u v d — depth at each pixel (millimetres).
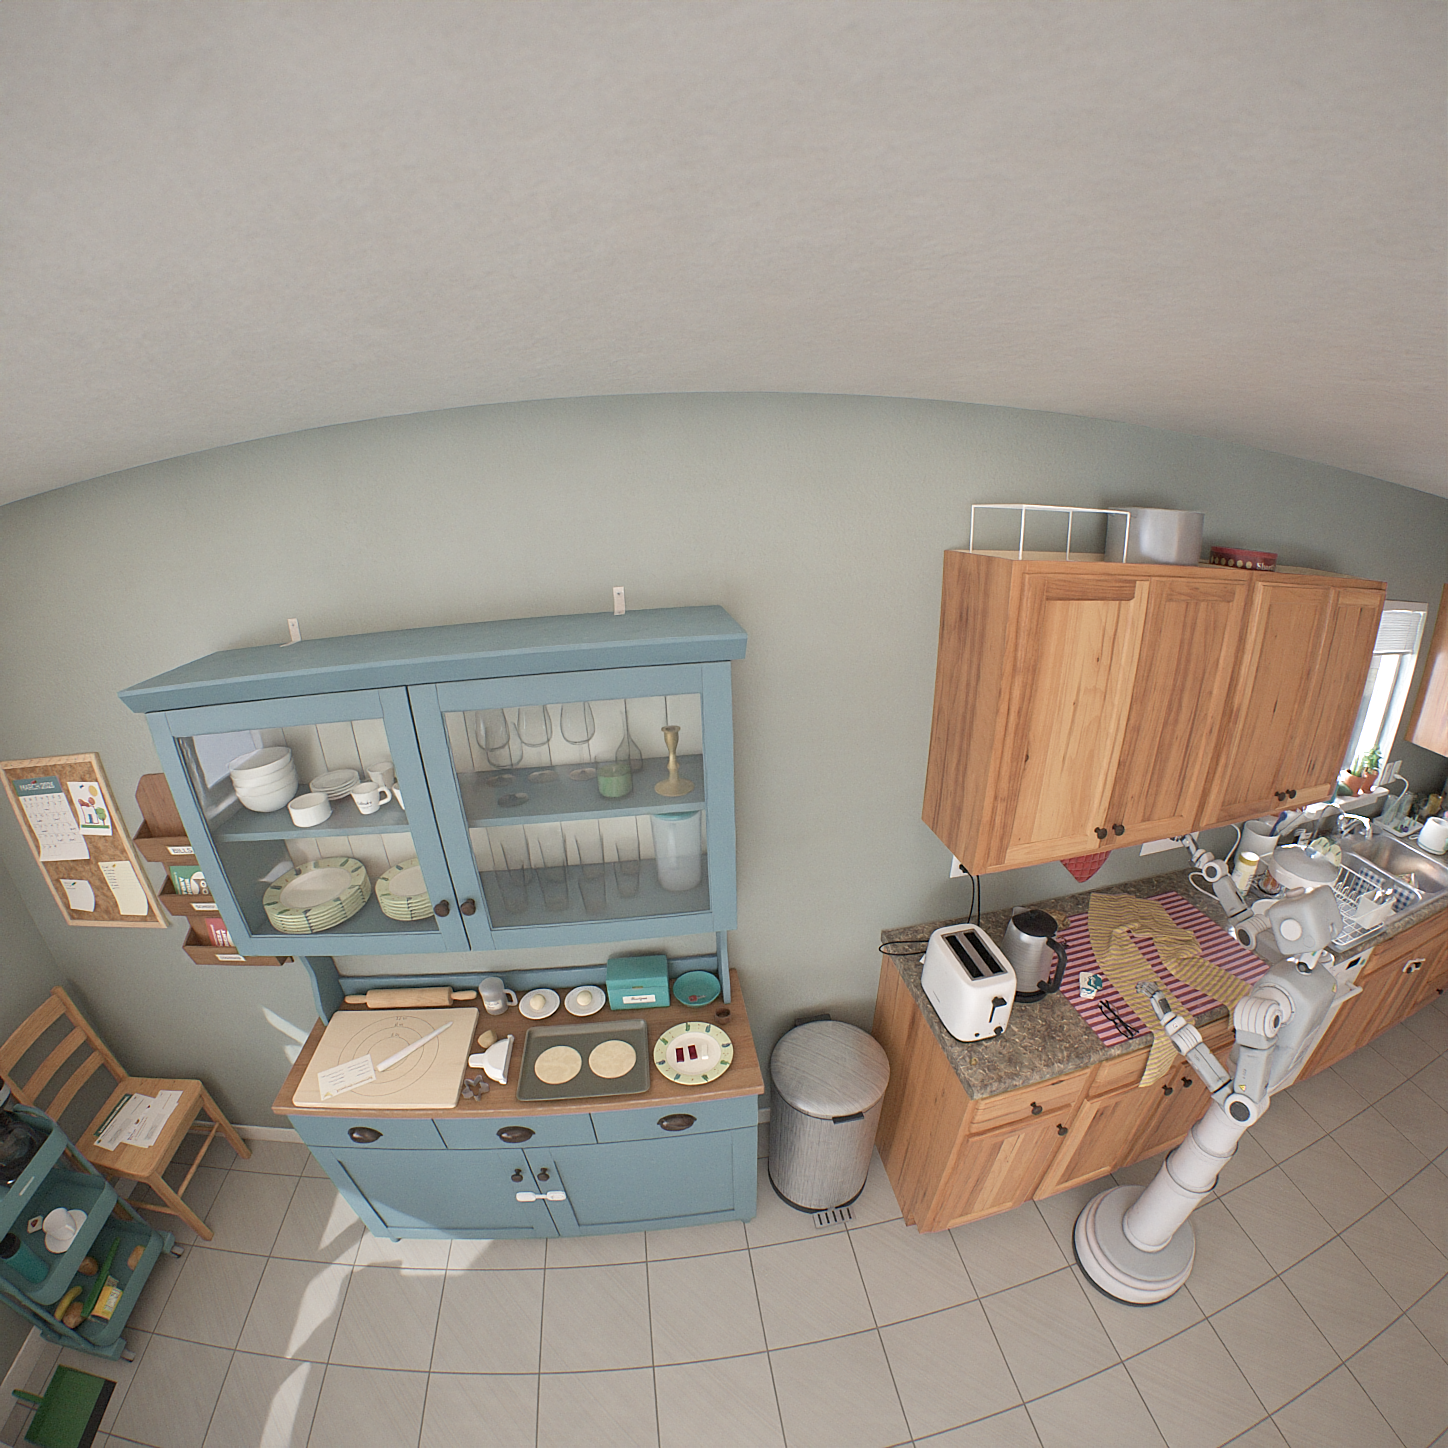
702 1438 1072
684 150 336
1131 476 1404
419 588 1282
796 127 309
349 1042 1430
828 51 232
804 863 1678
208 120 207
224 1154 1750
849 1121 1477
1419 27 104
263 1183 1673
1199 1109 1552
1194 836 1749
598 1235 1653
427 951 1239
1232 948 1523
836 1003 1900
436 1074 1357
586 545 1304
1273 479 1457
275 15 154
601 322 720
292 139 249
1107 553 1369
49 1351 891
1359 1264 1094
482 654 1005
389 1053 1409
